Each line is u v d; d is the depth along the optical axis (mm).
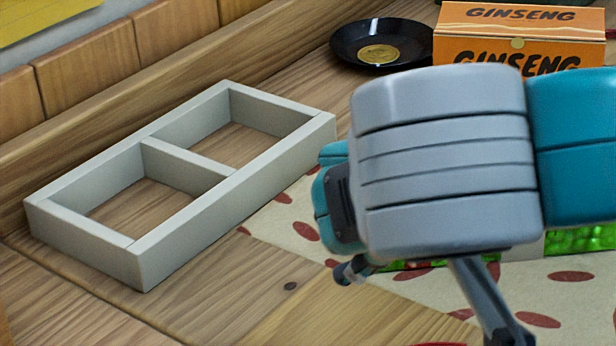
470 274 385
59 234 678
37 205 680
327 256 667
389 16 981
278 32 875
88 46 740
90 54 744
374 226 322
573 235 644
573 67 770
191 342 605
